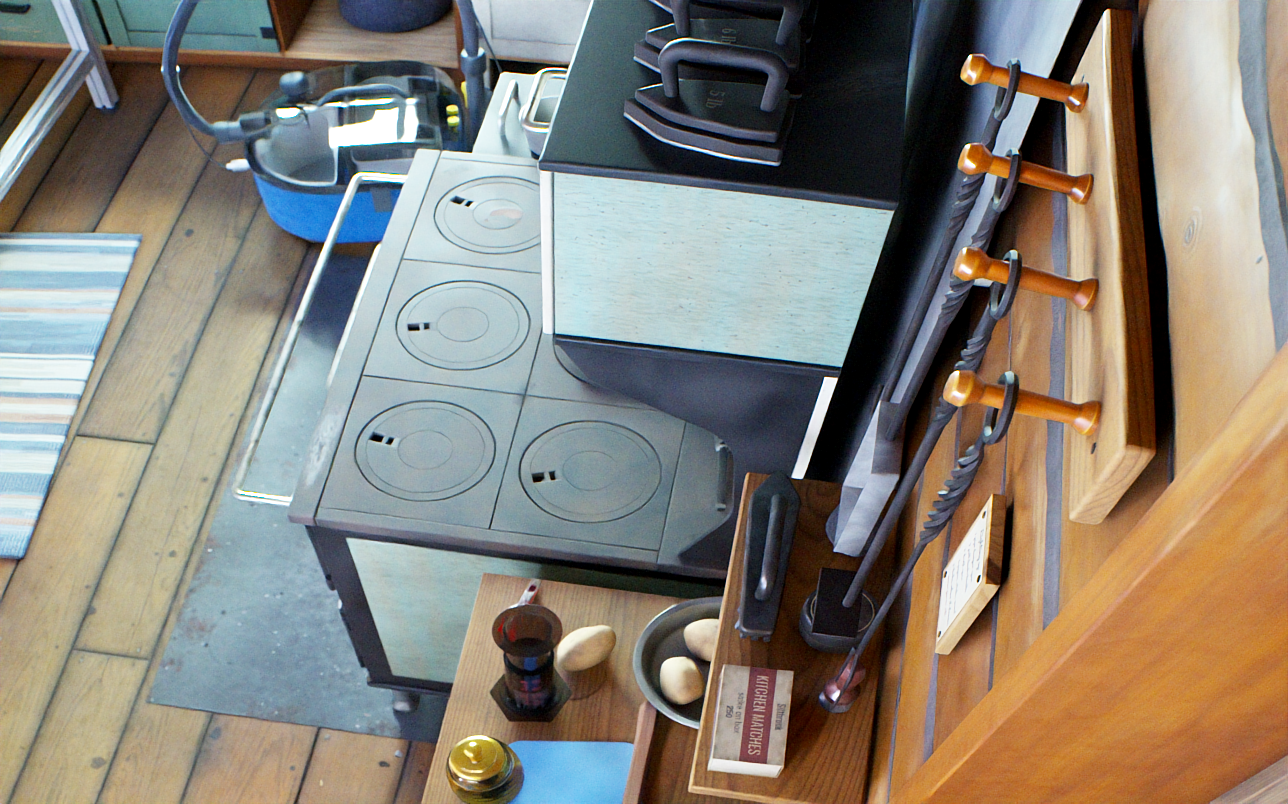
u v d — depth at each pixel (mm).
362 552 1798
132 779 2407
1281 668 657
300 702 2465
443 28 3138
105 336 2850
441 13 3134
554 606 1658
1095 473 633
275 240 2962
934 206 1265
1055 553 783
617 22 1110
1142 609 624
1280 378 470
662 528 1681
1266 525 534
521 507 1697
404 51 3100
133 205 3023
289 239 2962
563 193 1078
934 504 750
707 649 1588
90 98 3201
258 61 3206
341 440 1745
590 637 1576
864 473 1118
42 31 3112
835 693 1187
